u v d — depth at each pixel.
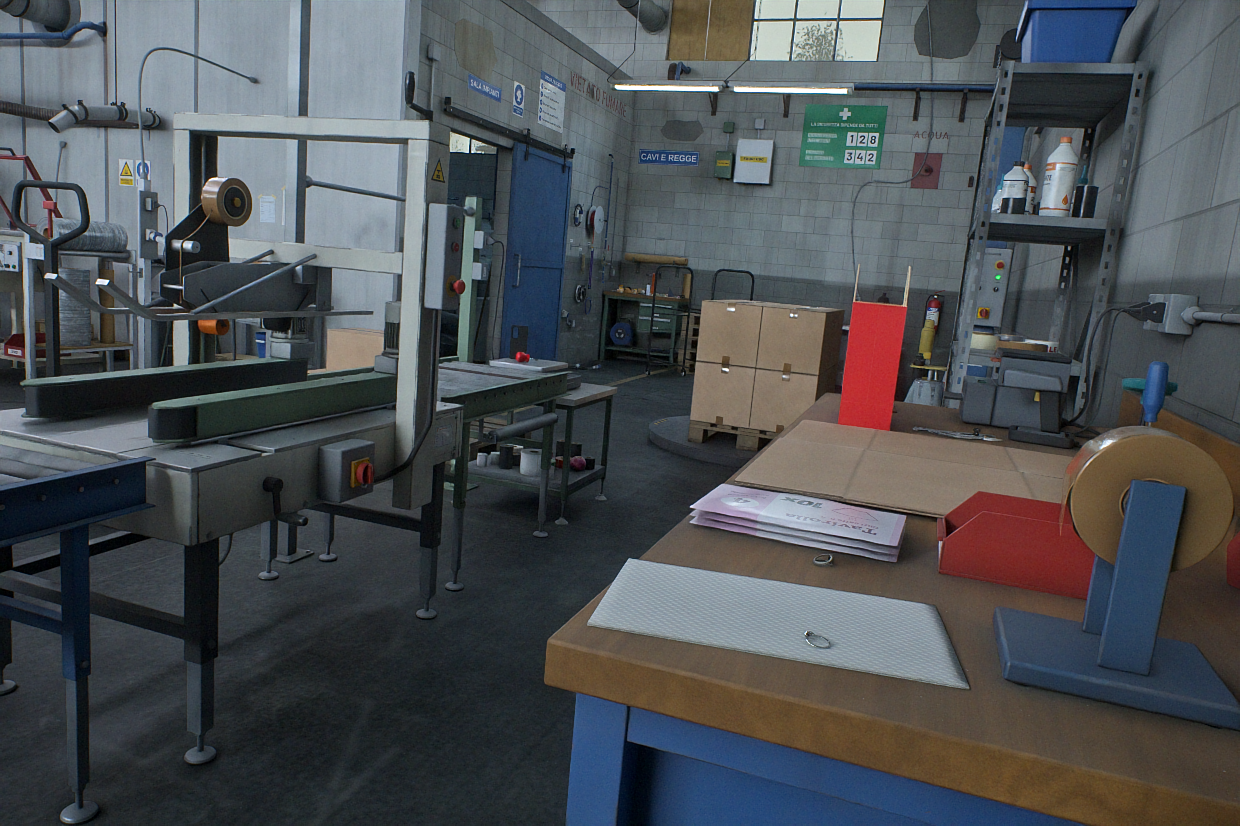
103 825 1.720
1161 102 2.403
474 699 2.337
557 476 4.117
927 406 2.338
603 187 10.476
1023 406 2.022
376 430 2.352
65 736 2.005
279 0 6.807
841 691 0.639
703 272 11.116
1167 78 2.373
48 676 2.261
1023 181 2.857
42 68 7.723
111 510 1.712
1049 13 2.678
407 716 2.222
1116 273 2.669
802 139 10.495
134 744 1.998
